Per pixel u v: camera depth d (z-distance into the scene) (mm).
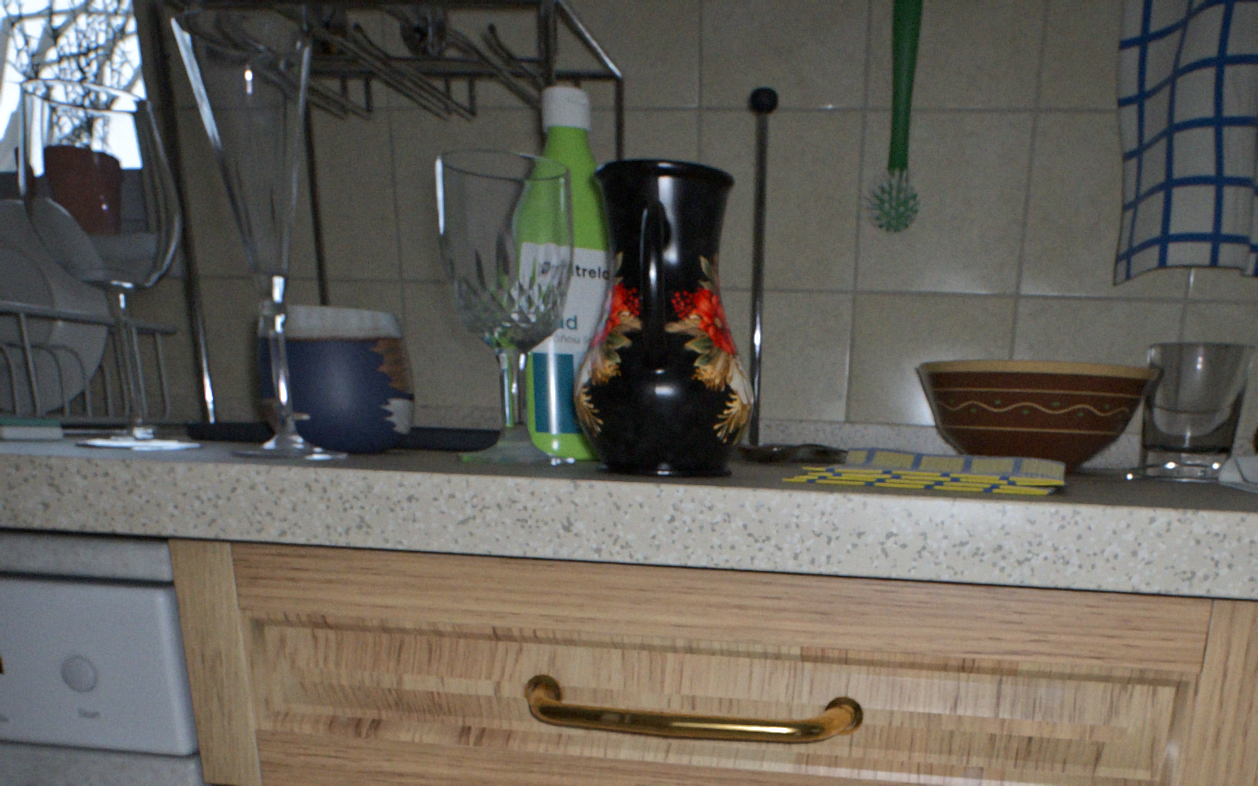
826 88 952
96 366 992
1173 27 850
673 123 979
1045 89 928
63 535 584
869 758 554
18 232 967
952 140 951
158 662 587
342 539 528
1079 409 783
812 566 498
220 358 1113
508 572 542
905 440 1025
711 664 550
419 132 1013
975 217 968
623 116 913
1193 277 958
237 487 527
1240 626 498
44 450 581
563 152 662
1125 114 890
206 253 1079
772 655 540
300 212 1053
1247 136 832
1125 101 888
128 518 541
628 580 534
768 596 526
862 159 967
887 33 932
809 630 529
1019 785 540
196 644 581
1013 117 938
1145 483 732
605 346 541
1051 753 536
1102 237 959
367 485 517
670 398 530
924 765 549
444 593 550
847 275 999
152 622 579
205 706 592
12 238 967
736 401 554
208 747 601
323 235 973
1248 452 984
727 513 496
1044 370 763
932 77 937
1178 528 469
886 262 991
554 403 697
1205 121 829
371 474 515
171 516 537
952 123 947
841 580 518
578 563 535
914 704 536
